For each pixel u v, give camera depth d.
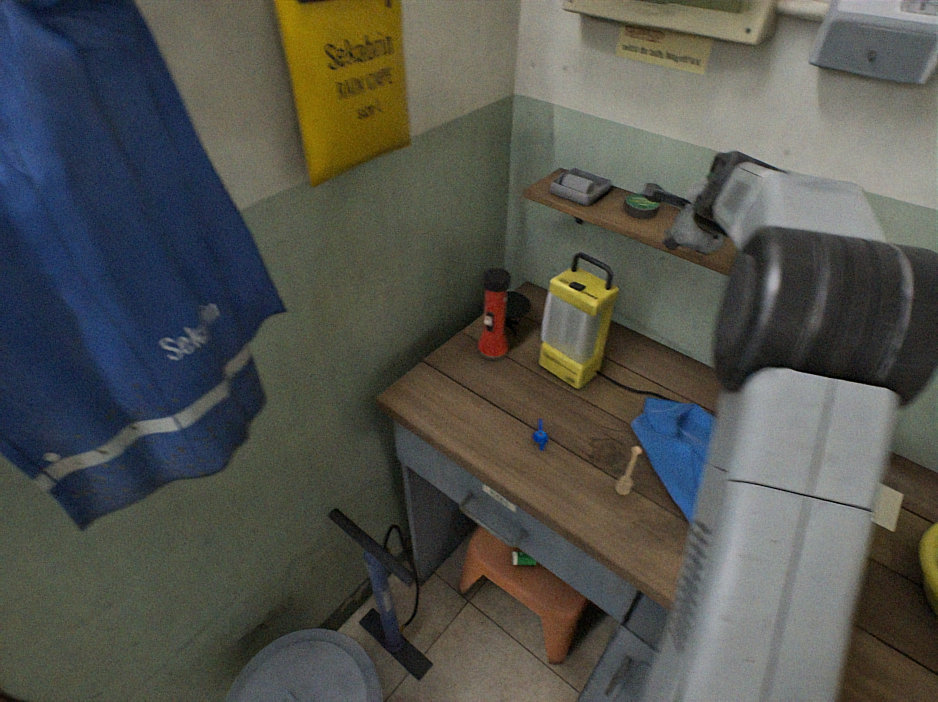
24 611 0.712
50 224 0.445
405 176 0.902
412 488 1.241
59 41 0.412
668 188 0.937
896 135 0.700
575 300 0.905
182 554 0.893
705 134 0.850
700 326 1.044
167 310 0.551
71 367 0.529
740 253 0.340
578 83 0.939
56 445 0.556
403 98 0.744
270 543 1.072
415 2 0.759
